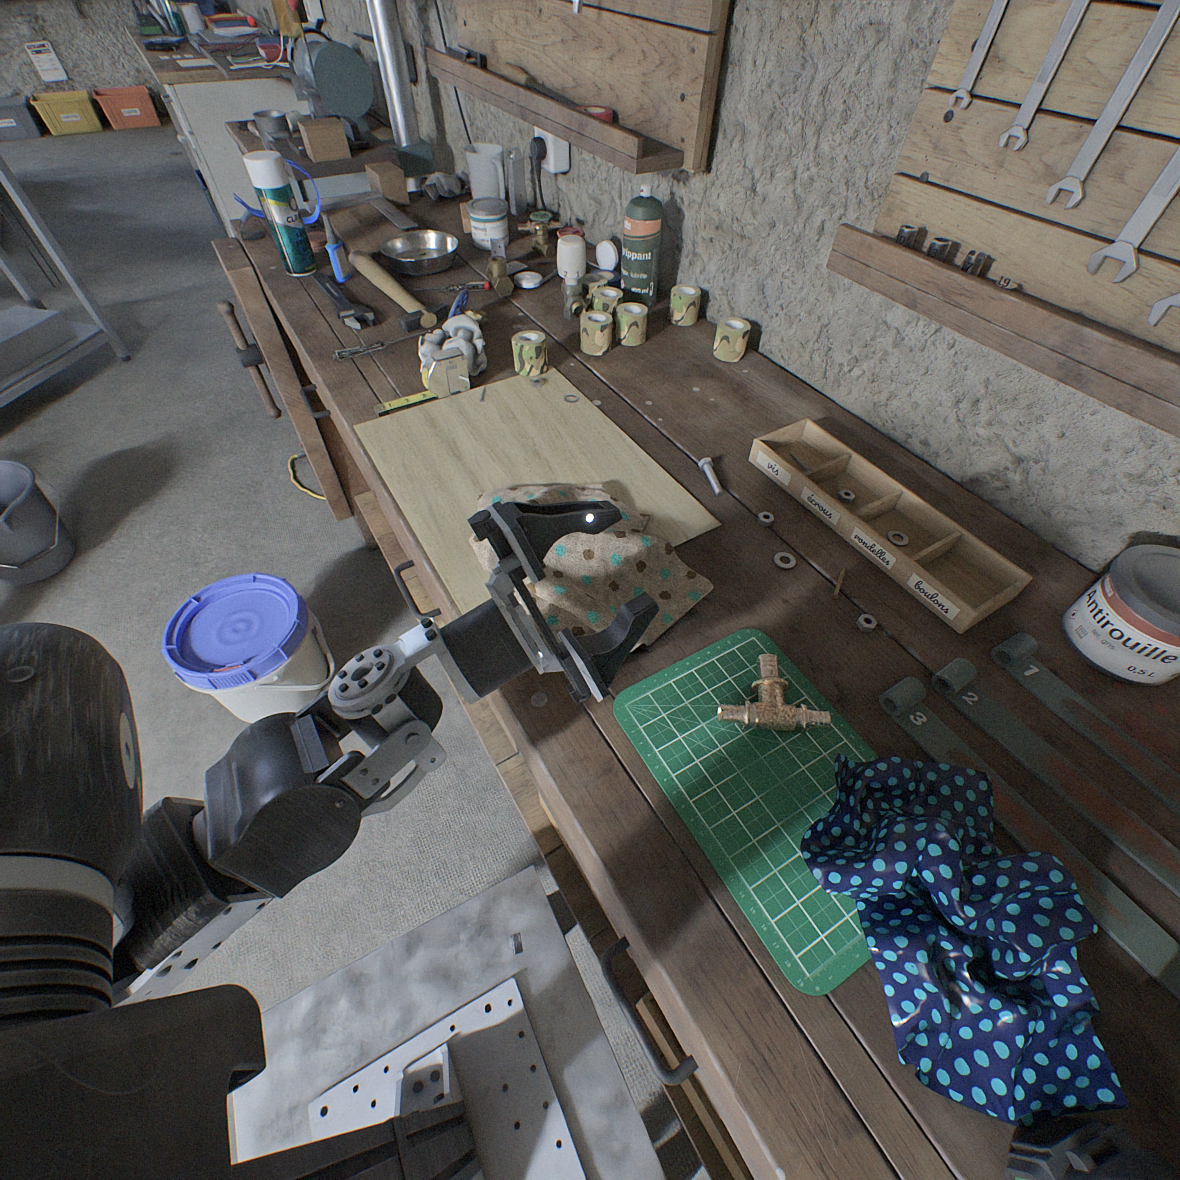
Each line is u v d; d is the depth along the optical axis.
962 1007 0.382
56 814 0.171
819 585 0.637
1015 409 0.669
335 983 0.733
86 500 1.974
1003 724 0.530
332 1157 0.305
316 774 0.342
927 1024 0.373
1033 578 0.651
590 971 1.143
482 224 1.176
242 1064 0.196
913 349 0.746
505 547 0.365
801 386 0.896
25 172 4.123
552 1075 0.681
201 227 3.563
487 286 1.080
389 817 1.323
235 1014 0.203
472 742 1.444
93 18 4.618
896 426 0.810
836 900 0.435
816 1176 0.345
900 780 0.464
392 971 0.742
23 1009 0.142
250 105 2.590
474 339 0.919
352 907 1.204
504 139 1.391
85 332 2.409
